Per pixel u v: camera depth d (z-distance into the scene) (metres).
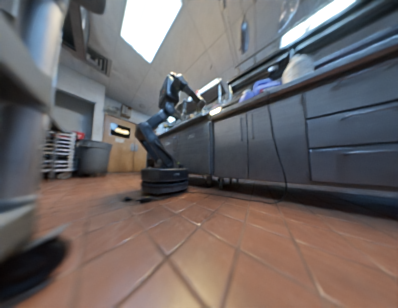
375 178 0.395
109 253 0.238
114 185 1.085
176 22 1.302
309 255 0.233
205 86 2.410
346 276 0.185
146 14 1.229
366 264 0.207
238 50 1.625
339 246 0.258
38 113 0.174
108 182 1.277
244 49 1.033
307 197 0.697
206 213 0.463
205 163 0.977
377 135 0.397
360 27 0.702
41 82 0.161
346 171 0.446
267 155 0.673
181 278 0.187
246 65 1.873
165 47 1.595
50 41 0.185
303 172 0.546
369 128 0.410
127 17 1.253
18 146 0.154
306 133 0.558
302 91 0.565
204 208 0.521
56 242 0.182
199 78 2.188
